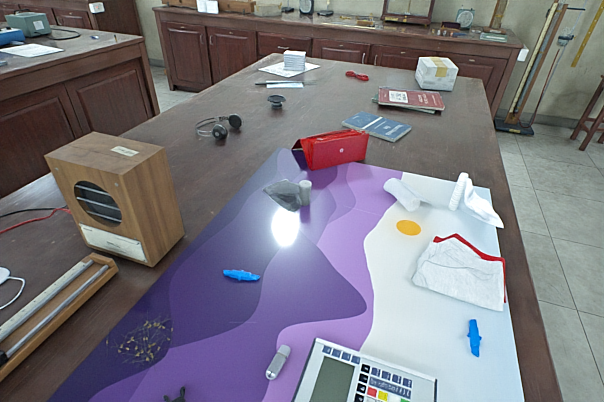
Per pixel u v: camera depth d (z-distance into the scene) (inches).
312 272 27.51
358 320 24.07
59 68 75.41
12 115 69.45
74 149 24.42
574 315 67.51
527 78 129.56
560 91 137.64
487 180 40.12
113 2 164.60
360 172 40.33
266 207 34.20
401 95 60.19
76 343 22.02
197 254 28.64
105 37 92.59
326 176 39.33
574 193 103.26
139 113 101.30
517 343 23.19
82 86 82.33
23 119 71.47
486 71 115.06
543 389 20.76
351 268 28.01
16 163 72.12
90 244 28.39
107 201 25.56
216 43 141.67
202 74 151.76
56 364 20.89
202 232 30.86
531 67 127.21
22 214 32.09
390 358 21.89
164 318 23.63
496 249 30.49
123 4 170.05
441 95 64.13
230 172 39.44
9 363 19.99
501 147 126.72
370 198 36.12
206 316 23.88
